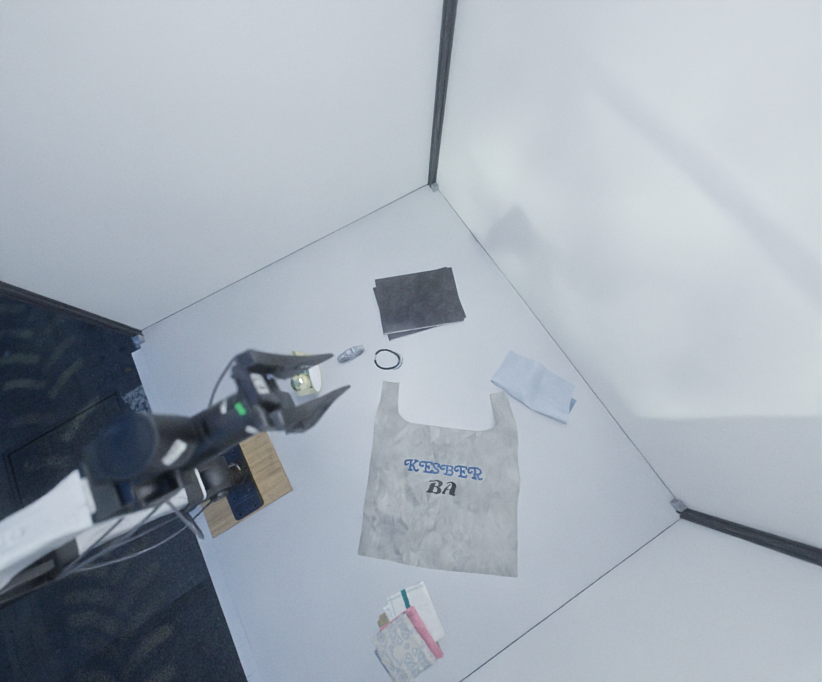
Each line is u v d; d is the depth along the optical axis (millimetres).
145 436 252
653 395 584
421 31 548
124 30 371
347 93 573
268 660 622
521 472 705
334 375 776
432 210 901
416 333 800
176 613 1268
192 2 380
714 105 312
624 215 454
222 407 323
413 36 548
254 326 817
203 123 495
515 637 622
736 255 360
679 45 312
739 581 488
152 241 622
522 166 581
